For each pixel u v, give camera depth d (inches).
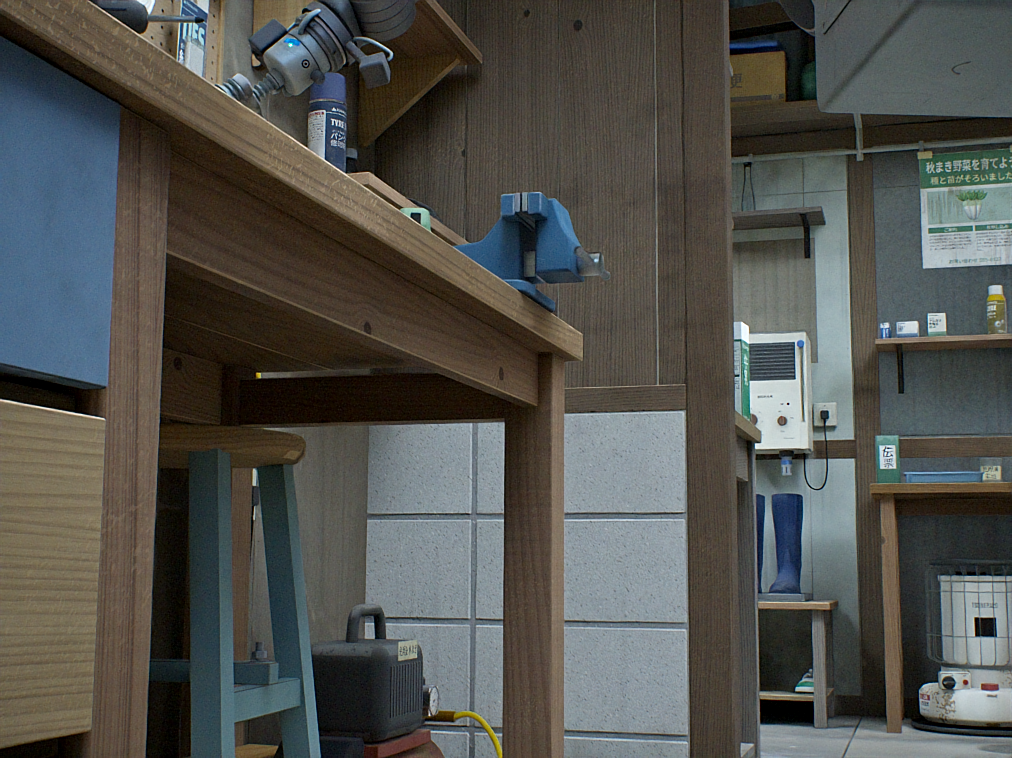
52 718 31.70
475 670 106.03
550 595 74.62
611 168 108.37
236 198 43.24
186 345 75.10
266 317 66.44
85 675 32.99
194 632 51.73
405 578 108.61
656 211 107.16
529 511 75.56
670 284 105.80
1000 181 199.42
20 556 30.79
